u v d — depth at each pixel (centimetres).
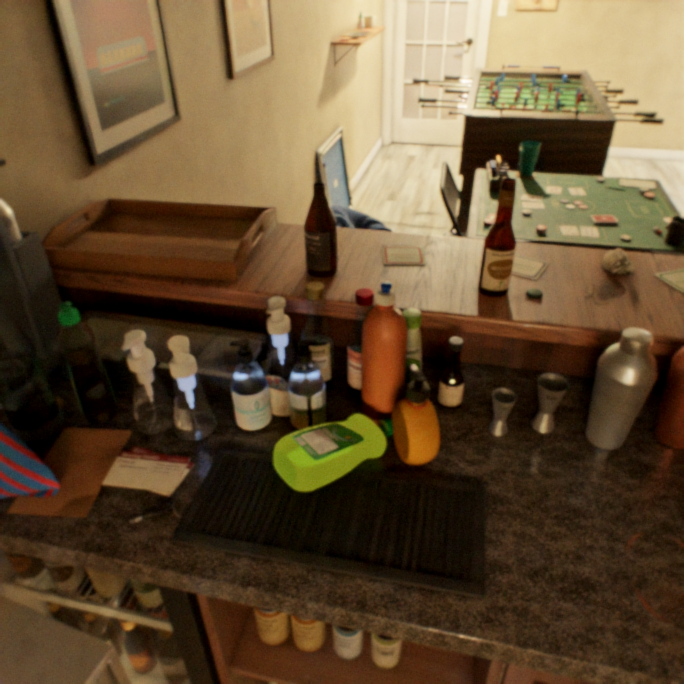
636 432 104.0
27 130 129.9
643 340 88.9
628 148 524.4
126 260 122.8
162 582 84.1
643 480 94.7
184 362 96.9
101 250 132.1
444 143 569.0
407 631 76.1
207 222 144.7
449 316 109.2
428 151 556.0
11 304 114.3
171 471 97.2
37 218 136.1
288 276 122.2
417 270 123.6
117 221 146.1
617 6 468.9
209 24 205.9
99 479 95.9
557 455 99.6
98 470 97.8
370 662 111.5
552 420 103.7
